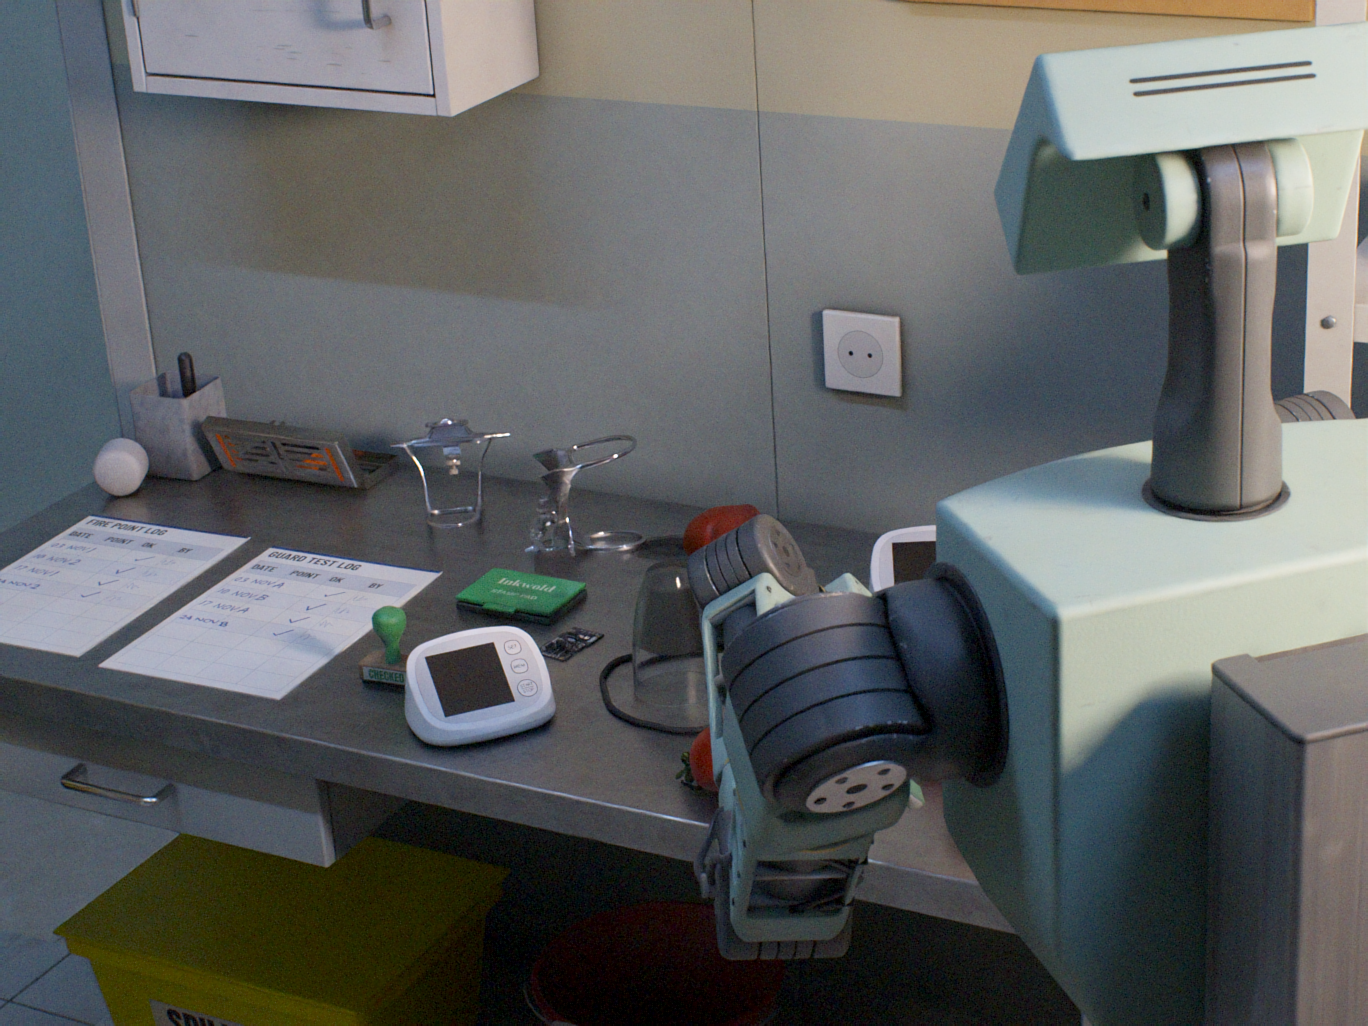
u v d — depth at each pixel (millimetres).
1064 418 2542
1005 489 1443
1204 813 1369
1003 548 1369
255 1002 2701
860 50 2500
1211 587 1320
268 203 2914
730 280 2665
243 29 2623
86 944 2795
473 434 2791
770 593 1889
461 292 2833
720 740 1810
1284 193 1335
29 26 4396
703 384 2728
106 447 2900
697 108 2609
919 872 2071
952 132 2486
